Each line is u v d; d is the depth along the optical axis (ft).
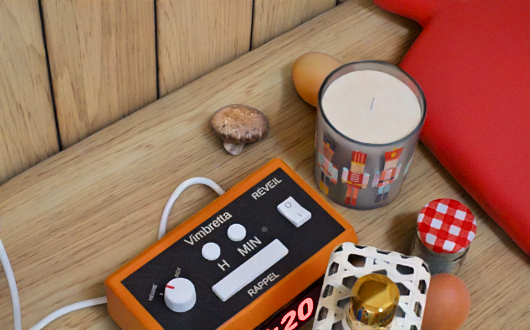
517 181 3.052
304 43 3.490
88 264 3.034
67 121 3.183
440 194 3.213
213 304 2.757
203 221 2.887
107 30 3.012
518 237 3.048
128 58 3.154
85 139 3.258
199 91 3.369
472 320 2.998
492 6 3.350
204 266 2.814
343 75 3.071
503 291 3.050
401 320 2.457
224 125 3.175
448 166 3.178
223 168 3.225
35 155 3.200
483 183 3.090
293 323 2.884
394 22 3.557
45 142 3.187
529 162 3.064
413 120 3.003
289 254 2.844
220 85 3.385
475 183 3.107
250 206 2.916
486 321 2.998
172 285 2.732
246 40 3.444
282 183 2.959
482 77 3.203
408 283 2.510
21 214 3.107
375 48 3.494
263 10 3.389
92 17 2.936
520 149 3.083
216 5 3.227
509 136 3.104
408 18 3.491
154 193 3.167
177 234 2.862
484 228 3.158
